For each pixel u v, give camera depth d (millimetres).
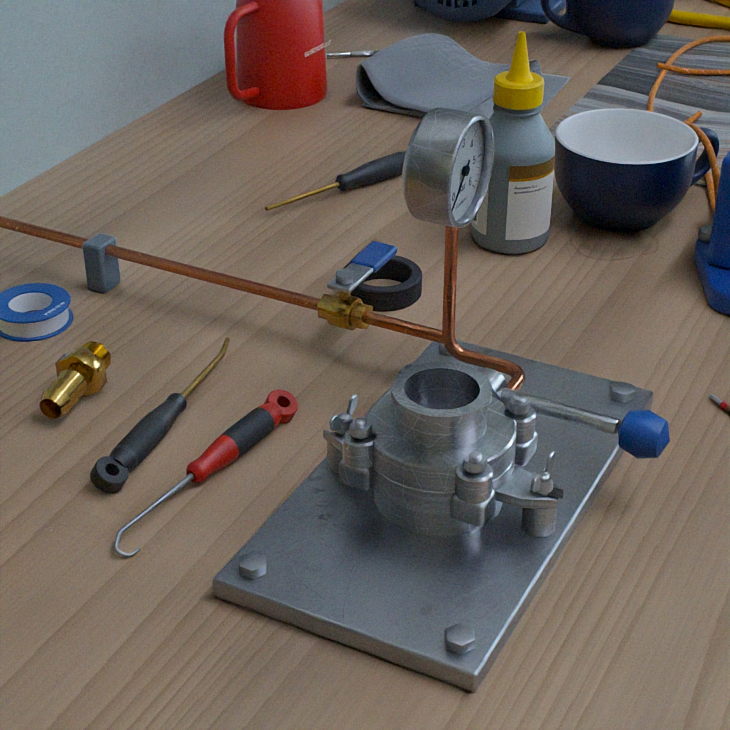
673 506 718
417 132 727
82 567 678
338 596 641
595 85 1241
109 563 680
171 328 877
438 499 661
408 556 666
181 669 618
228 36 1135
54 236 920
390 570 657
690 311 894
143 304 904
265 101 1196
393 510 682
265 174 1082
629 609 651
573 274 938
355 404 720
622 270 943
